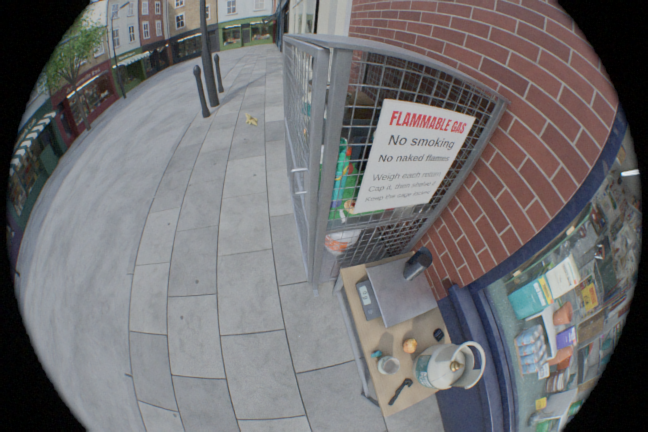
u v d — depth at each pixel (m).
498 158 0.501
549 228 0.354
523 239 0.437
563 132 0.212
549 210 0.324
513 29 0.191
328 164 0.471
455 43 0.472
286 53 0.873
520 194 0.436
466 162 0.601
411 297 0.833
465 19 0.349
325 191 0.546
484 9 0.235
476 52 0.405
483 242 0.627
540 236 0.395
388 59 0.903
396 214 0.855
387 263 0.936
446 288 0.863
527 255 0.453
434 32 0.538
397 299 0.827
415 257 0.887
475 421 0.425
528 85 0.273
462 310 0.706
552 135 0.258
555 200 0.297
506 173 0.481
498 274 0.594
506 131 0.434
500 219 0.536
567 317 0.331
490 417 0.331
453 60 0.531
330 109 0.357
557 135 0.239
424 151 0.512
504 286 0.729
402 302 0.818
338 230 0.791
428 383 0.502
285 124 1.268
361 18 1.023
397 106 0.381
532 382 0.342
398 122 0.418
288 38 0.628
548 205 0.327
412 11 0.572
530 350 0.413
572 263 0.331
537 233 0.408
